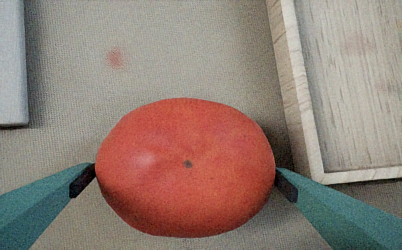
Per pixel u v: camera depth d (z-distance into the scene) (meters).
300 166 0.170
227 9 0.188
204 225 0.125
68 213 0.164
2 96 0.160
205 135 0.126
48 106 0.171
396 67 0.189
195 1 0.187
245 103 0.181
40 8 0.178
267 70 0.185
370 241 0.076
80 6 0.180
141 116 0.131
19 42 0.165
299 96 0.164
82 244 0.163
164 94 0.178
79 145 0.170
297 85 0.165
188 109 0.131
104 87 0.175
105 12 0.181
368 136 0.181
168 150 0.123
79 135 0.170
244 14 0.189
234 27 0.187
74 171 0.132
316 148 0.161
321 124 0.180
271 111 0.182
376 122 0.183
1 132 0.167
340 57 0.186
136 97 0.176
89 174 0.136
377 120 0.183
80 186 0.124
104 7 0.181
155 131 0.126
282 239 0.173
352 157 0.179
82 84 0.174
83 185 0.128
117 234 0.165
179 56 0.181
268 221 0.173
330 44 0.187
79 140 0.170
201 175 0.124
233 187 0.124
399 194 0.182
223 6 0.188
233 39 0.186
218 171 0.124
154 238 0.167
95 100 0.174
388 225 0.084
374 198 0.181
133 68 0.178
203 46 0.184
